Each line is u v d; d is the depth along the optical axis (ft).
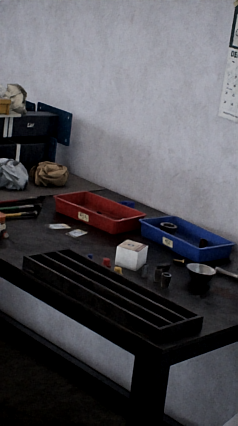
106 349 14.016
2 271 9.631
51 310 14.890
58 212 11.724
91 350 14.261
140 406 8.460
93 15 13.760
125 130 13.431
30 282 9.309
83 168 14.130
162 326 8.166
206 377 12.614
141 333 8.236
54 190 12.761
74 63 14.126
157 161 13.015
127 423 8.598
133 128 13.312
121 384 13.828
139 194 13.309
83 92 14.023
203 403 12.682
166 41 12.751
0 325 14.974
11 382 14.096
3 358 14.874
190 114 12.523
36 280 9.179
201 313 9.059
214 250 10.815
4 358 14.881
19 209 11.485
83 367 13.675
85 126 14.038
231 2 11.907
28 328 15.340
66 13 14.185
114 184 13.665
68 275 9.246
